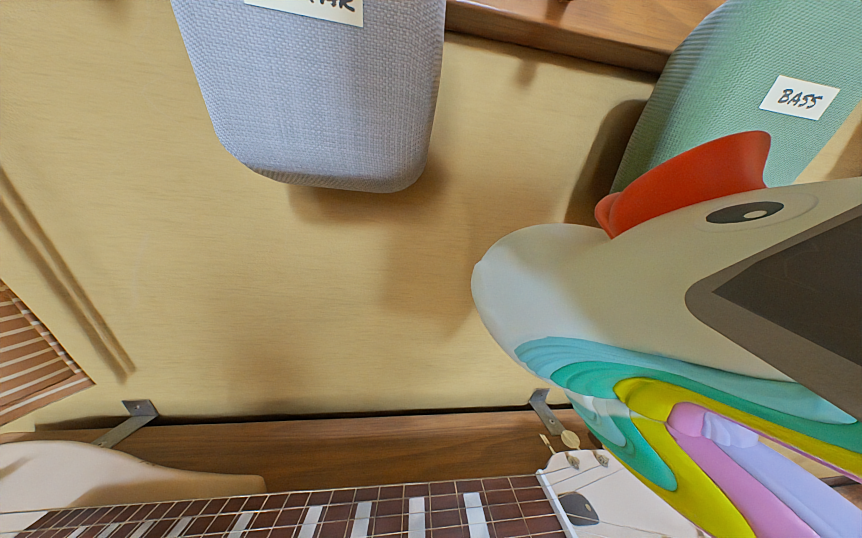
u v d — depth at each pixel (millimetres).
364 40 79
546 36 127
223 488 161
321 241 177
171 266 173
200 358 216
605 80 148
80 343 195
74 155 136
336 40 78
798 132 110
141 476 165
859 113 176
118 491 155
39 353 152
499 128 154
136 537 127
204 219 160
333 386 253
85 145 135
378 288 202
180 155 142
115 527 131
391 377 257
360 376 251
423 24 80
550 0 115
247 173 150
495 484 170
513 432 255
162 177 146
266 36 76
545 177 172
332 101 85
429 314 221
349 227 174
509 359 264
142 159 141
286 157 94
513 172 168
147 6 113
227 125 86
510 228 189
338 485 189
